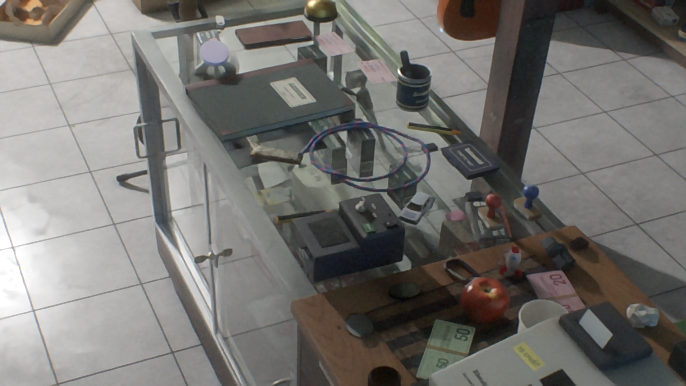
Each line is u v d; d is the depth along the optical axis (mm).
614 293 1795
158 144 2658
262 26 2470
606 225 3304
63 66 3946
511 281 1803
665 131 3749
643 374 1426
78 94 3795
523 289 1788
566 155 3605
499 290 1685
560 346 1467
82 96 3785
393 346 1669
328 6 2519
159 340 2830
